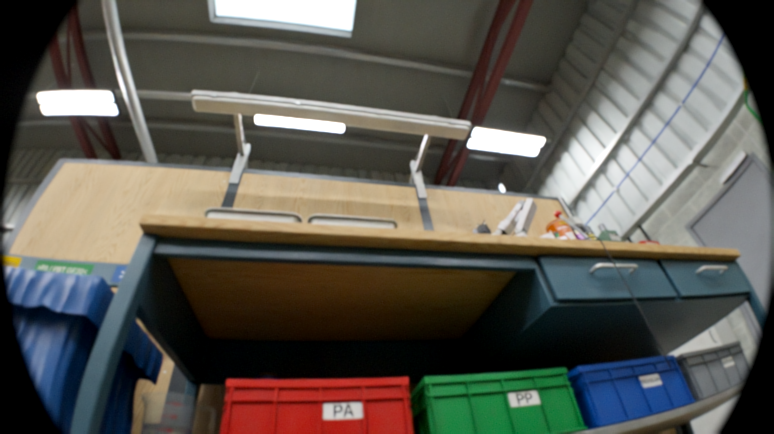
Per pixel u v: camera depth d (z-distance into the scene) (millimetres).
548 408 781
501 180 6988
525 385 812
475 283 1053
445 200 2039
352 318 1154
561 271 924
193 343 1028
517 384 810
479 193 2151
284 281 948
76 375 593
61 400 522
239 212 1063
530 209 1169
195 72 4860
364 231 842
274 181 1865
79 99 3726
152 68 4707
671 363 929
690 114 3138
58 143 5346
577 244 969
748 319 2332
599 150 4418
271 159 6229
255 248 793
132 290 649
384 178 6562
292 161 6310
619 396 827
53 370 534
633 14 3808
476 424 724
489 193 2171
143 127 3638
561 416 772
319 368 1194
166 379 1100
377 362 1250
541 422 755
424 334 1311
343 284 987
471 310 1192
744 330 2361
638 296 917
